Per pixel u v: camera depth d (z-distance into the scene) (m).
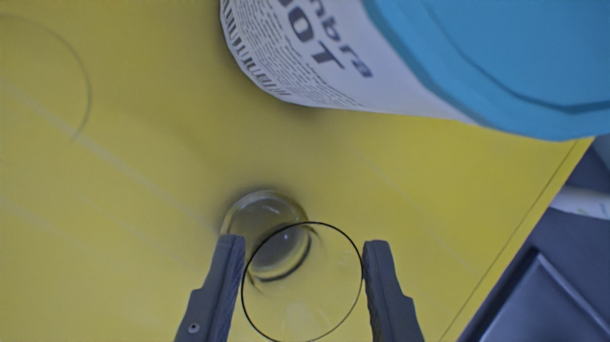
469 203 0.305
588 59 0.086
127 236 0.220
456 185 0.298
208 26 0.219
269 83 0.200
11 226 0.200
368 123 0.263
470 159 0.299
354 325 0.284
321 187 0.258
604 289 0.627
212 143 0.229
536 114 0.080
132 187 0.218
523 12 0.078
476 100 0.075
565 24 0.082
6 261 0.201
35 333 0.211
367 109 0.155
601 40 0.087
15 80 0.191
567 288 0.566
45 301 0.211
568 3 0.081
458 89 0.073
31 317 0.209
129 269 0.224
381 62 0.089
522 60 0.079
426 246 0.296
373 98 0.120
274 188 0.247
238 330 0.253
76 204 0.209
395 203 0.281
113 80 0.206
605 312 0.637
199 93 0.223
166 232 0.228
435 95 0.079
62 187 0.205
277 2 0.115
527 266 0.536
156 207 0.224
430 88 0.076
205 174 0.231
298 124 0.246
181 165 0.225
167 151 0.221
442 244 0.302
